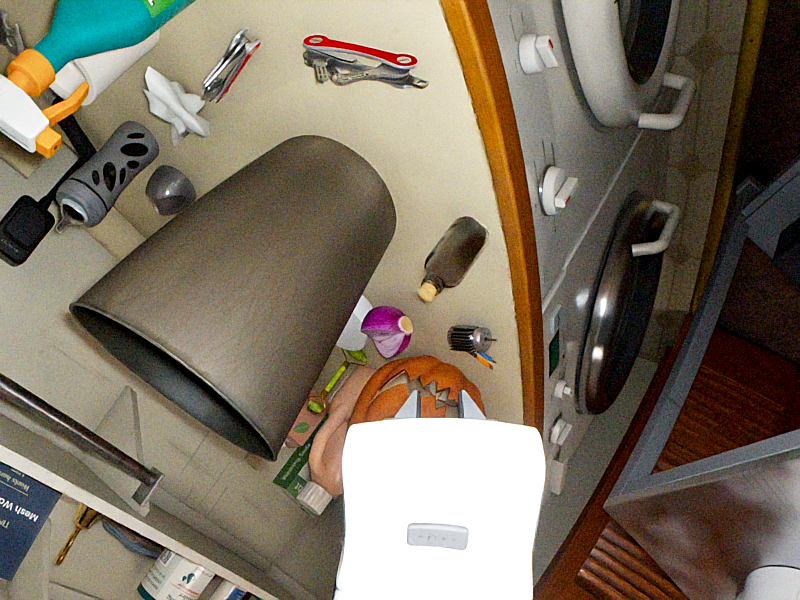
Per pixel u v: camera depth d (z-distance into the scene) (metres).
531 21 0.133
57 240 0.628
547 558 0.980
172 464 1.085
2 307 0.653
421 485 0.118
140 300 0.294
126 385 0.890
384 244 0.340
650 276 0.499
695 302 0.583
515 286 0.306
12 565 0.607
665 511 0.344
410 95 0.189
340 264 0.317
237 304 0.302
